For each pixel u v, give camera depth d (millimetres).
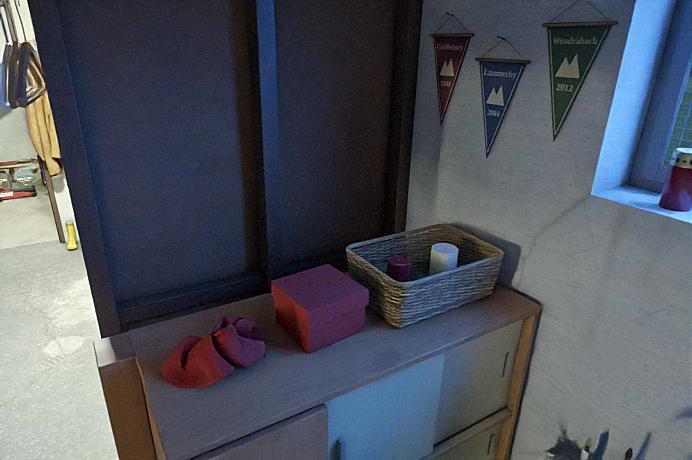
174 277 1316
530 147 1138
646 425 1016
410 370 999
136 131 1135
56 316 3127
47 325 3028
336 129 1431
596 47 953
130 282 1254
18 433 2198
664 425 982
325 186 1481
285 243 1475
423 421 1093
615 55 929
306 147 1398
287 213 1441
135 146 1145
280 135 1340
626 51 917
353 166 1513
